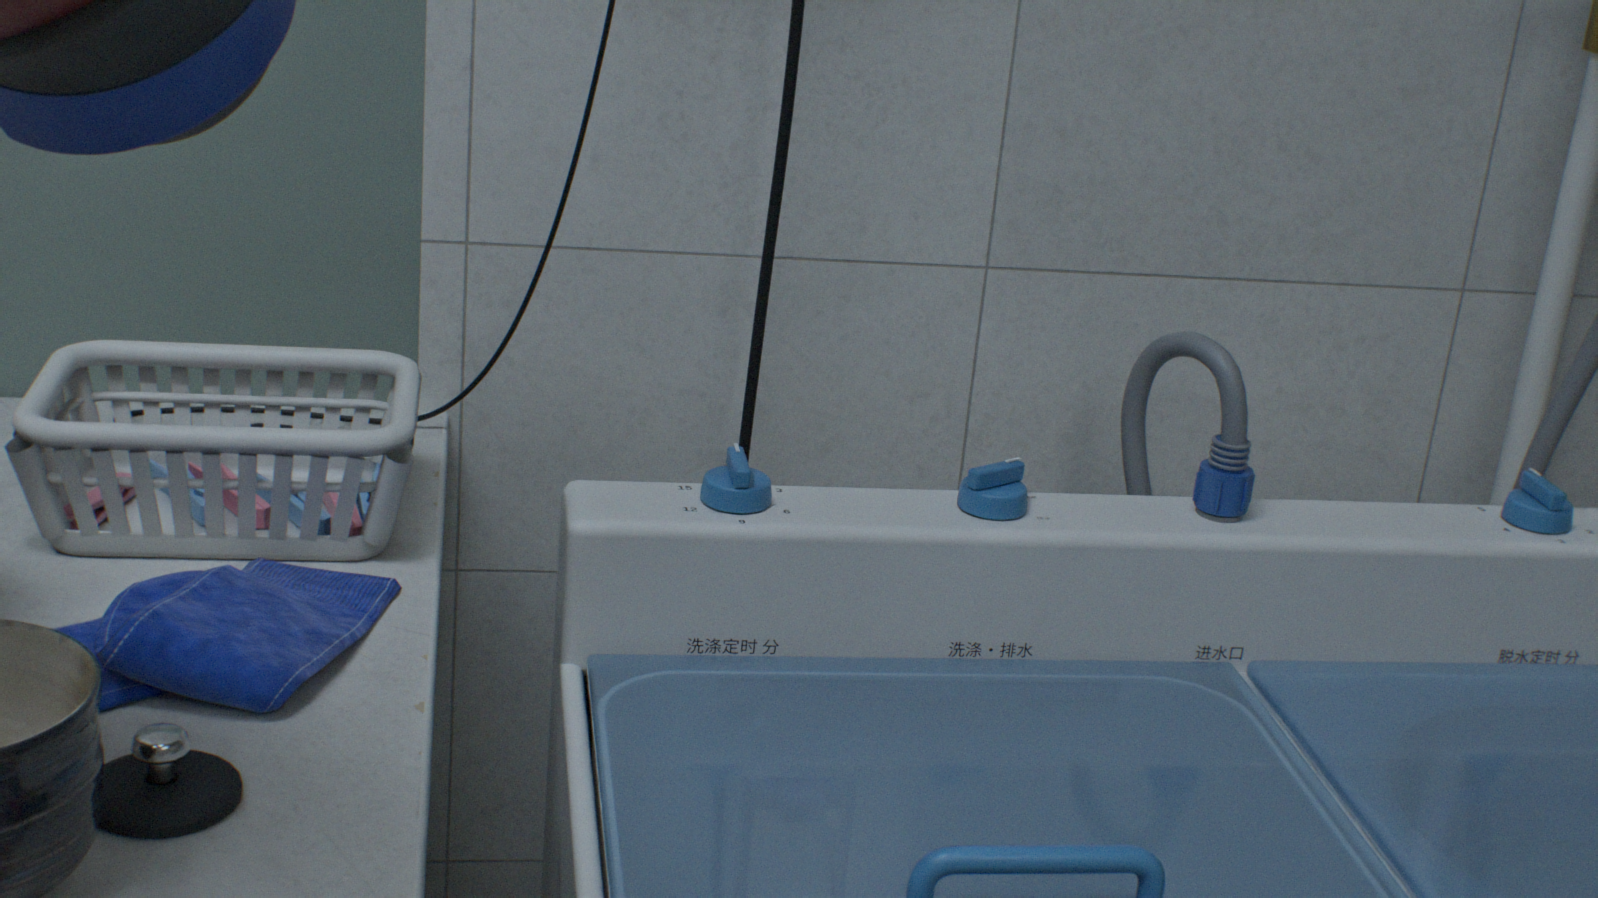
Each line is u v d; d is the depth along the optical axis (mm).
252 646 790
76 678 661
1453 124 1160
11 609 852
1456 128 1161
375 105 1067
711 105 1090
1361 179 1163
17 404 1080
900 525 1031
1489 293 1202
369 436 896
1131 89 1123
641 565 1009
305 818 718
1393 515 1109
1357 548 1069
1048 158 1130
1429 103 1153
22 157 1050
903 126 1111
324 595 873
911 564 1032
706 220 1113
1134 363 1183
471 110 1072
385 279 1102
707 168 1103
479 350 1120
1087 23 1106
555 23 1062
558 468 1152
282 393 1116
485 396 1130
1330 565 1069
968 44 1100
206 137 1060
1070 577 1048
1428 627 1093
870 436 1175
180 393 996
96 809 647
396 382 973
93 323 1086
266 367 995
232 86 481
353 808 727
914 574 1034
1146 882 825
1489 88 1155
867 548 1024
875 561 1028
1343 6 1124
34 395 903
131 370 1099
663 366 1140
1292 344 1194
